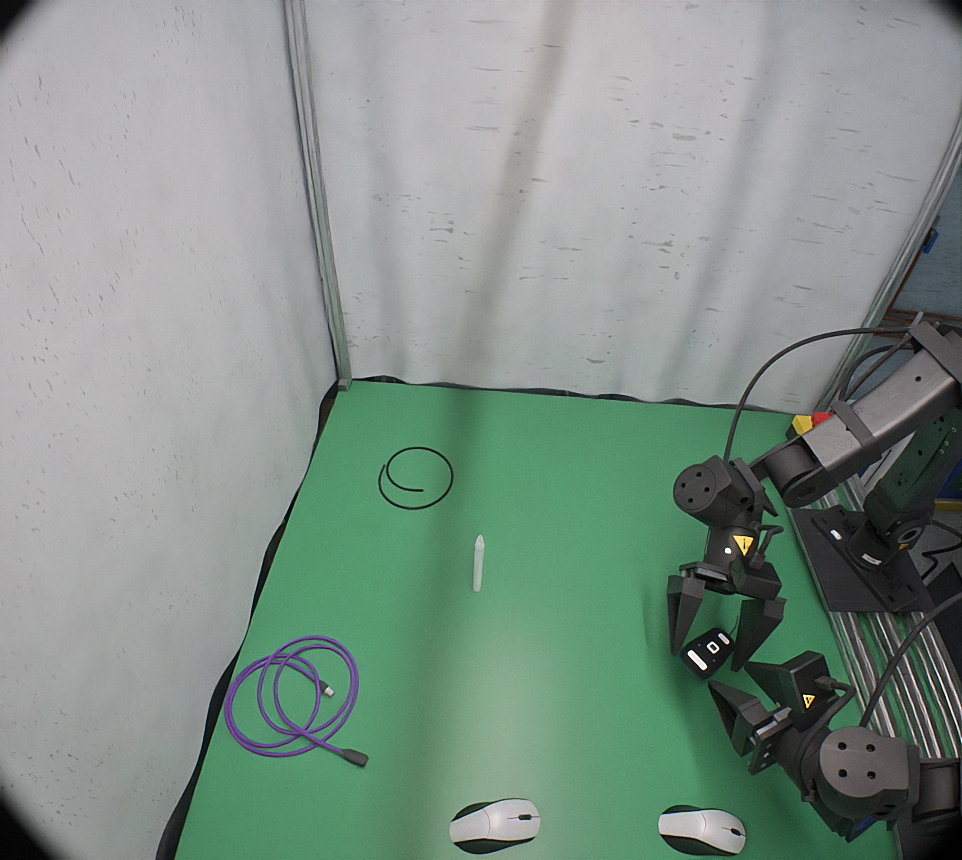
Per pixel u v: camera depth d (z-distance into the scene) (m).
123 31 0.384
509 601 0.775
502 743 0.635
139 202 0.449
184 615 0.570
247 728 0.625
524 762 0.620
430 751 0.623
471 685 0.685
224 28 0.539
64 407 0.375
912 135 0.735
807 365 1.037
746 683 0.699
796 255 0.898
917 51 0.657
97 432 0.412
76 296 0.375
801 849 0.548
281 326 0.794
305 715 0.643
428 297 0.989
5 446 0.327
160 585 0.522
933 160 0.755
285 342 0.814
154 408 0.495
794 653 0.732
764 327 1.000
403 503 0.892
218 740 0.610
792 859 0.541
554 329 1.033
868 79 0.699
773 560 0.847
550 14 0.682
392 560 0.813
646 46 0.700
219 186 0.571
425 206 0.875
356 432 1.006
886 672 0.452
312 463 0.944
